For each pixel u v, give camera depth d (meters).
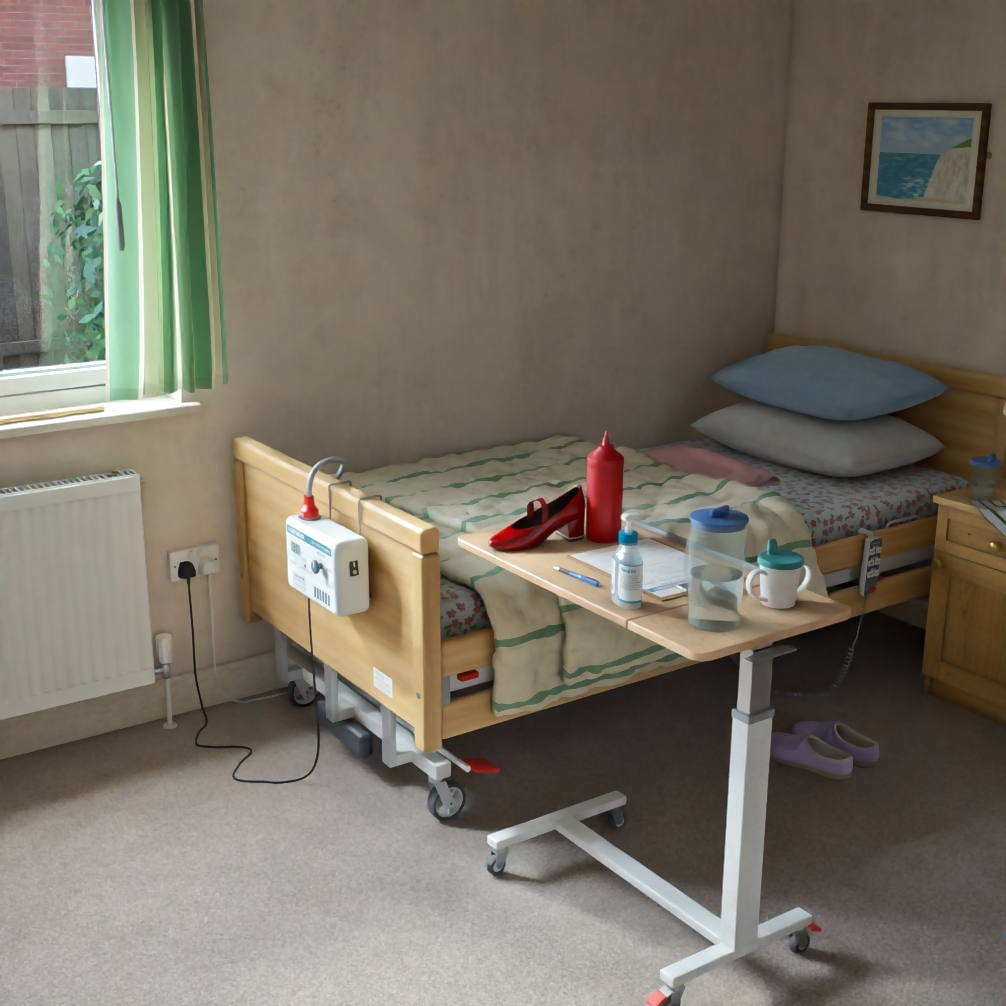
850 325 4.616
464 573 3.202
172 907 2.979
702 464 4.257
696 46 4.401
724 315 4.757
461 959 2.803
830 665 4.257
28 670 3.539
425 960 2.799
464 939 2.869
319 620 3.498
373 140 3.832
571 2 4.092
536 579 2.738
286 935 2.881
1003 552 3.728
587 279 4.379
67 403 3.652
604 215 4.355
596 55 4.189
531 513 2.956
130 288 3.422
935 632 3.959
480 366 4.225
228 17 3.514
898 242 4.394
